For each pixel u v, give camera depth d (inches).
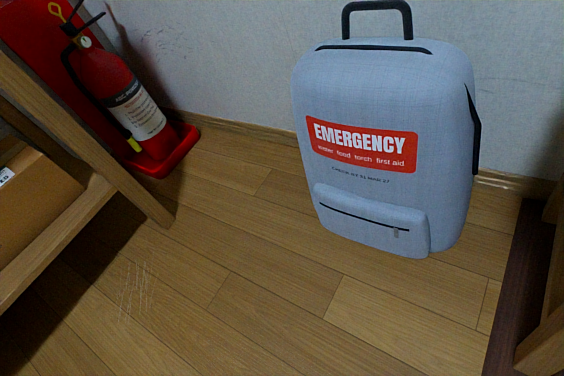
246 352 24.95
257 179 36.03
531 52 17.87
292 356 23.78
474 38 18.77
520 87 19.60
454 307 22.54
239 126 40.67
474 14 17.83
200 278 30.35
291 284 27.25
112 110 36.57
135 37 37.19
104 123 40.99
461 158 17.28
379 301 24.28
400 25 20.38
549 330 14.70
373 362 22.00
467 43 19.18
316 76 17.58
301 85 18.47
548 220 23.78
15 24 31.74
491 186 26.63
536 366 17.52
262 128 37.95
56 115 23.98
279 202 33.06
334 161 20.86
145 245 35.08
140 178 42.76
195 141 43.42
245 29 27.44
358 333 23.38
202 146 42.89
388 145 17.47
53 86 35.52
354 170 20.33
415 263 25.19
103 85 33.98
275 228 31.25
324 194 23.56
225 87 35.73
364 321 23.75
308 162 23.40
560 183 21.41
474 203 26.70
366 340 22.95
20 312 34.67
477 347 20.79
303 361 23.35
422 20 19.47
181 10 29.68
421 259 25.23
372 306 24.22
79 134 25.60
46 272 37.24
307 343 24.01
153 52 37.71
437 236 22.39
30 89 22.33
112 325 30.14
